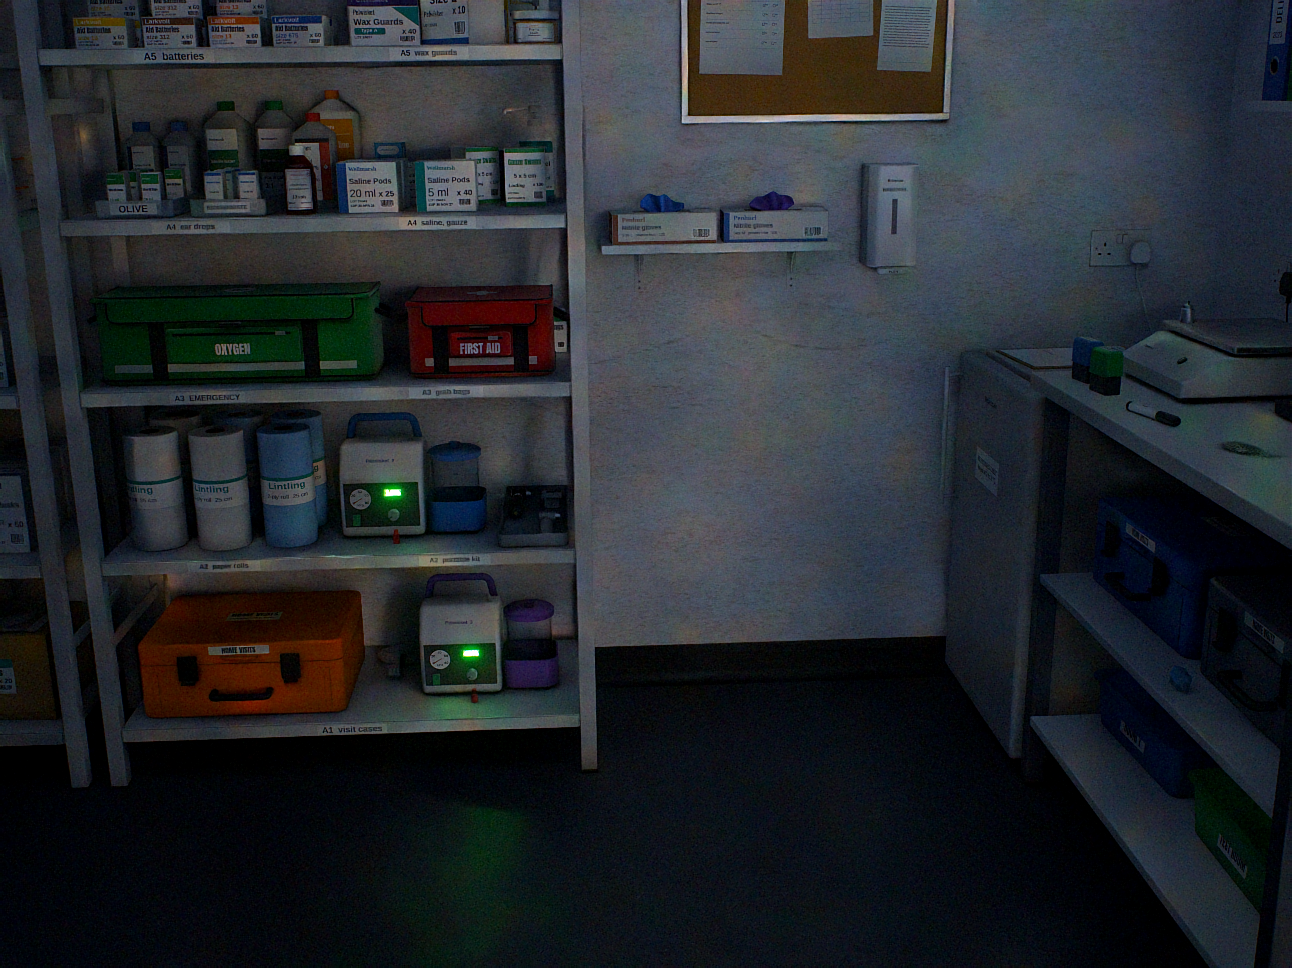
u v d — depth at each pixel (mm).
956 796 2973
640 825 2870
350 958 2436
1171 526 2601
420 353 2888
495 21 2724
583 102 3179
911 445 3442
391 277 3261
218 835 2850
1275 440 2231
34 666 3029
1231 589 2269
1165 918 2525
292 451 2938
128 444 2919
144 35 2713
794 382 3383
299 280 3251
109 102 3054
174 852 2787
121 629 3085
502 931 2510
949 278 3335
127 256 3145
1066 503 2890
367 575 3455
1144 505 2734
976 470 3230
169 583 3432
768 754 3173
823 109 3203
